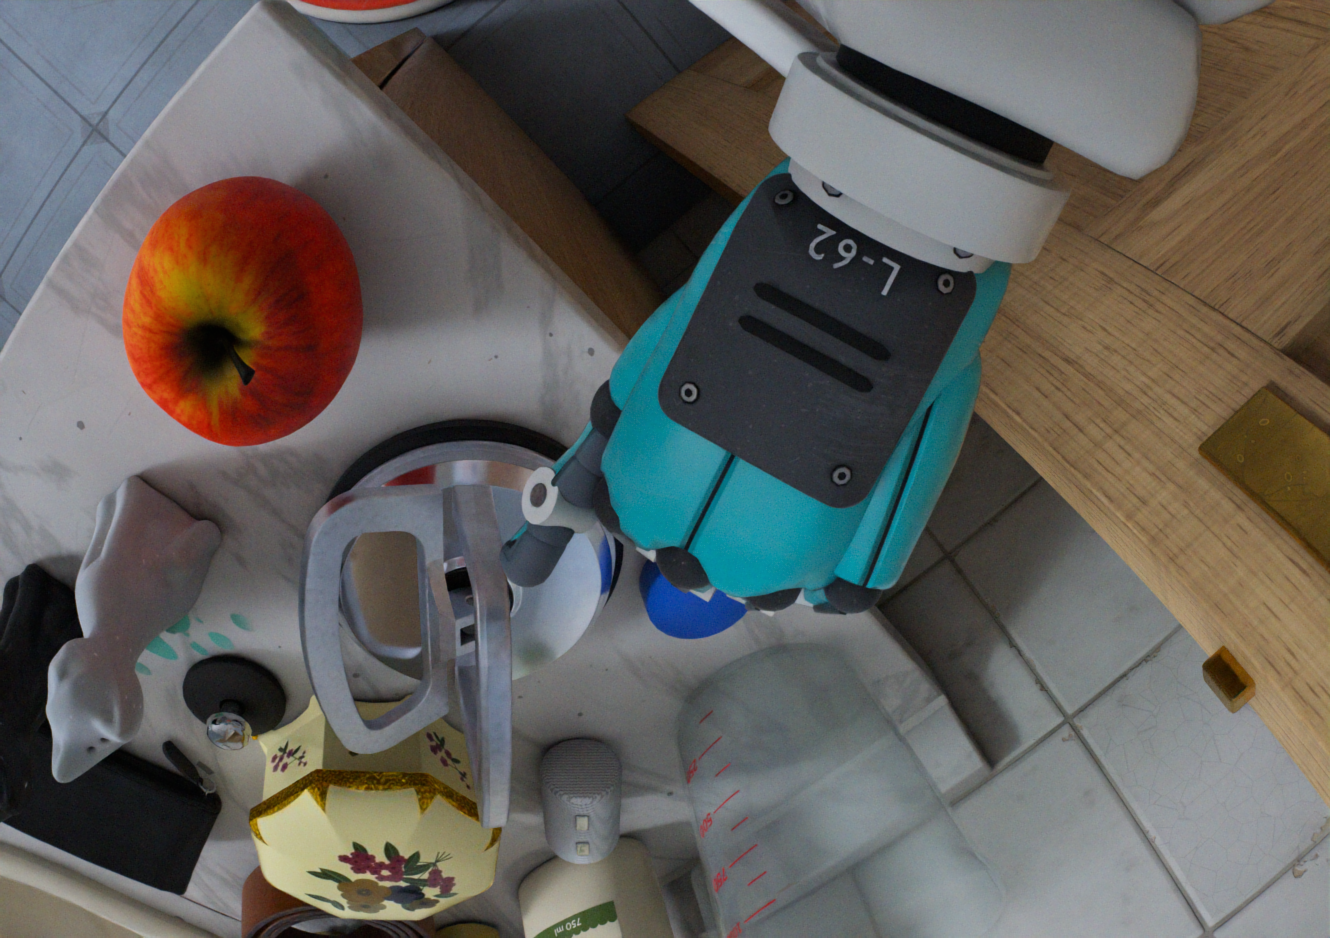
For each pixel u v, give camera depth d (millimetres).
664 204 1097
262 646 309
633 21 939
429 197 231
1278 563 215
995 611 469
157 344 175
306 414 202
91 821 306
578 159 1033
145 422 245
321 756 306
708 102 829
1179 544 245
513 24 908
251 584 292
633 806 425
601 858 384
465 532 234
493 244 244
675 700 381
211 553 266
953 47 75
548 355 270
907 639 501
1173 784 336
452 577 277
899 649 402
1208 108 372
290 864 297
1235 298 282
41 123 787
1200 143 343
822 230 105
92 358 226
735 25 115
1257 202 298
